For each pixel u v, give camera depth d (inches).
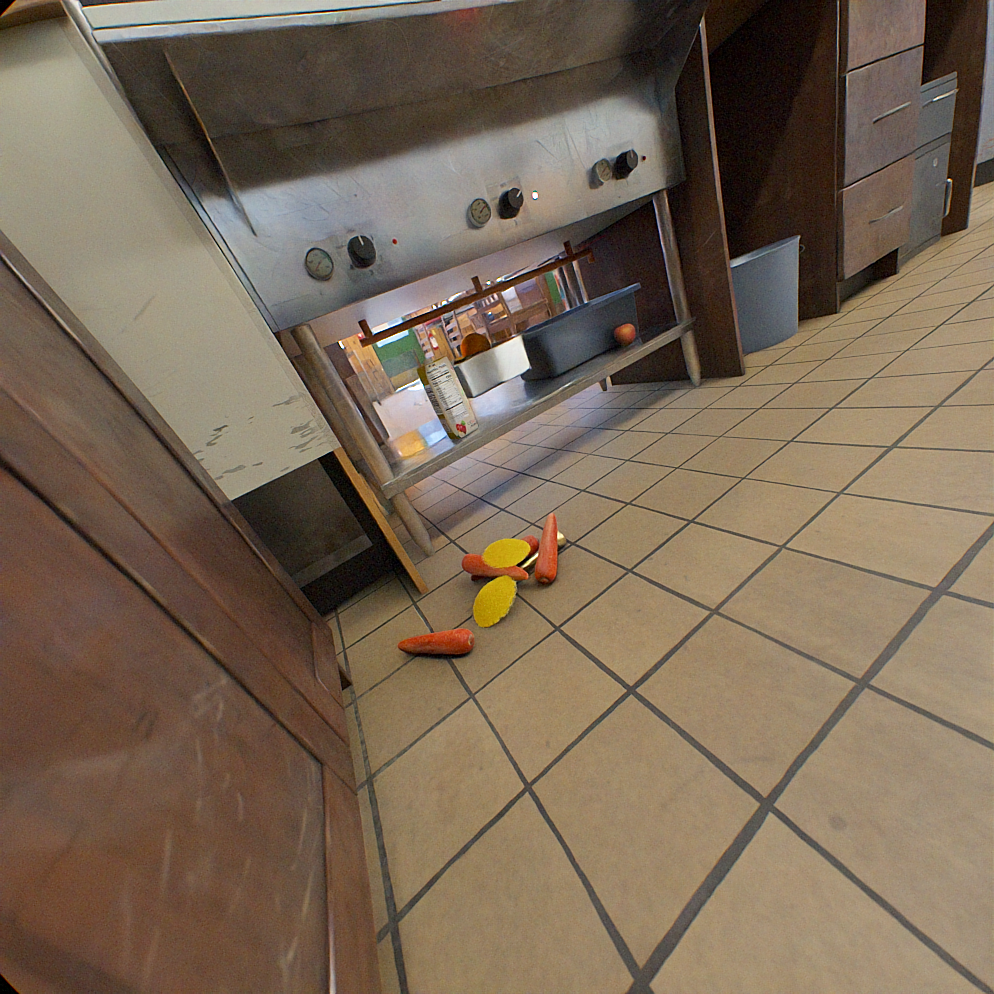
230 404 24.68
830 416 33.61
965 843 11.58
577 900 13.29
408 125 29.99
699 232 45.20
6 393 10.62
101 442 13.05
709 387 50.83
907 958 10.38
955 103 64.41
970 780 12.56
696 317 50.70
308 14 20.81
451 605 30.64
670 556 26.05
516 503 42.42
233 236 26.43
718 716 16.45
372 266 30.55
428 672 25.17
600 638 22.35
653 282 53.08
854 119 48.58
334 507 35.59
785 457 30.86
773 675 17.06
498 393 54.66
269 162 26.64
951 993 9.77
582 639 22.78
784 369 46.51
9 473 9.16
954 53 62.47
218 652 11.82
